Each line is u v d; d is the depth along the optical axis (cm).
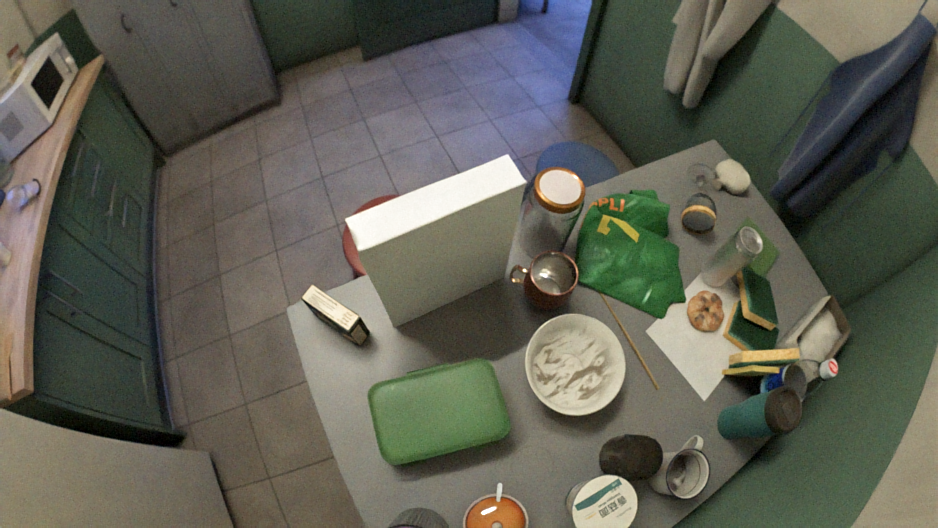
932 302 38.6
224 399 126.0
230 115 189.8
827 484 30.8
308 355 66.2
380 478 56.6
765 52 92.9
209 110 179.1
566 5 270.5
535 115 200.7
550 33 245.0
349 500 112.5
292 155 184.3
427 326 69.8
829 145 74.3
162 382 124.2
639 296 71.7
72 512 37.8
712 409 62.0
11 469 26.4
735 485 52.2
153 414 101.9
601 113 193.5
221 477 111.0
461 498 55.5
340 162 181.9
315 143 188.2
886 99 54.7
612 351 62.4
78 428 71.0
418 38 228.4
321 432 123.7
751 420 50.0
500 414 55.7
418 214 46.4
